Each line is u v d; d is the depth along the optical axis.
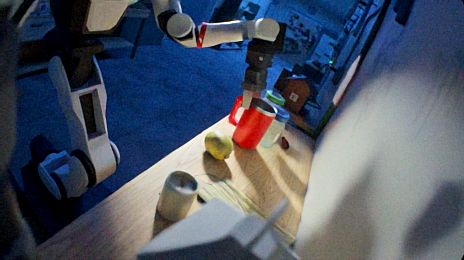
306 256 0.410
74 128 0.666
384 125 0.414
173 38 0.705
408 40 0.445
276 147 0.936
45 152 0.883
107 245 0.338
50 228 0.763
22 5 0.178
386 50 0.633
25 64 1.737
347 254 0.277
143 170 1.625
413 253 0.150
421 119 0.269
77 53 0.572
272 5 9.307
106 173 0.744
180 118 2.445
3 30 0.060
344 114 0.849
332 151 0.735
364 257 0.232
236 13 5.936
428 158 0.212
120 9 0.576
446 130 0.191
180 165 0.613
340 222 0.373
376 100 0.540
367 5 0.734
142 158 1.720
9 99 0.082
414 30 0.416
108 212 0.397
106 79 2.431
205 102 3.029
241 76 4.824
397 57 0.495
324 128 1.129
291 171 0.830
